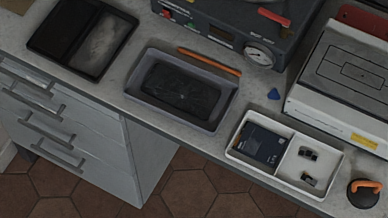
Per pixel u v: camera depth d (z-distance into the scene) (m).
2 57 1.579
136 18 1.515
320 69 1.378
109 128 1.640
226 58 1.487
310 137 1.391
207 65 1.481
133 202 2.058
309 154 1.385
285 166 1.381
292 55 1.456
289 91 1.377
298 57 1.486
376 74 1.371
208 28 1.453
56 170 2.330
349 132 1.356
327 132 1.398
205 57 1.489
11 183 2.313
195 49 1.497
